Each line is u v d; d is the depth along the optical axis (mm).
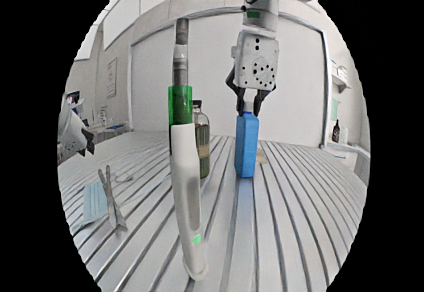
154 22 842
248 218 199
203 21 598
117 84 1519
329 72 431
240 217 203
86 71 1273
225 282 115
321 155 480
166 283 99
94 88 1672
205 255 140
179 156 75
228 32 588
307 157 457
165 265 126
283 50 530
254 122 276
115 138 747
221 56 642
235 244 155
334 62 650
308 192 242
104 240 118
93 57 1351
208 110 753
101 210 163
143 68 792
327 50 391
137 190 258
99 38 1294
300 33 452
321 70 472
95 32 991
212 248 150
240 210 218
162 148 540
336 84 785
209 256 139
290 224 172
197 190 84
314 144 611
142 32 894
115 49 1354
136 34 912
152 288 91
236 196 275
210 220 213
